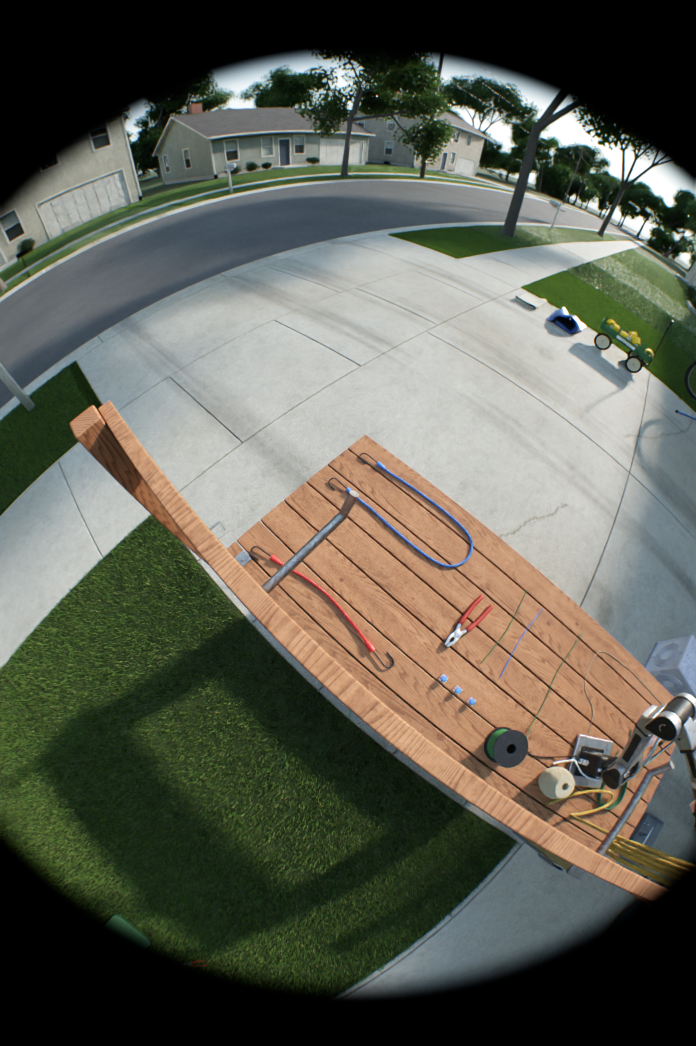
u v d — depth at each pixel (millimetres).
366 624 783
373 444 1036
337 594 830
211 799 1147
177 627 1510
